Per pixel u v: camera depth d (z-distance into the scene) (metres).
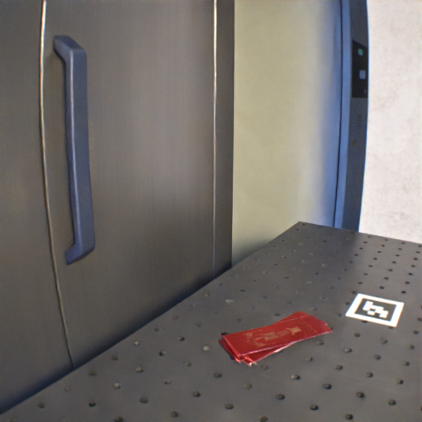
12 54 0.545
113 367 0.602
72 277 0.738
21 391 0.654
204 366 0.614
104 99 0.730
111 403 0.523
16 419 0.465
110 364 0.609
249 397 0.545
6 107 0.561
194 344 0.670
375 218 1.252
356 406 0.513
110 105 0.746
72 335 0.754
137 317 0.915
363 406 0.511
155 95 0.844
